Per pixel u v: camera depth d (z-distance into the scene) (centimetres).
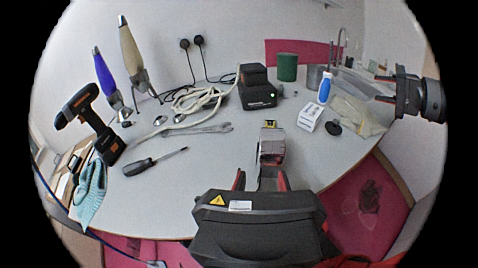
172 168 24.4
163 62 53.2
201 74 64.5
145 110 49.5
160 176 22.9
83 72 31.1
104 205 15.4
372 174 80.6
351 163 19.0
